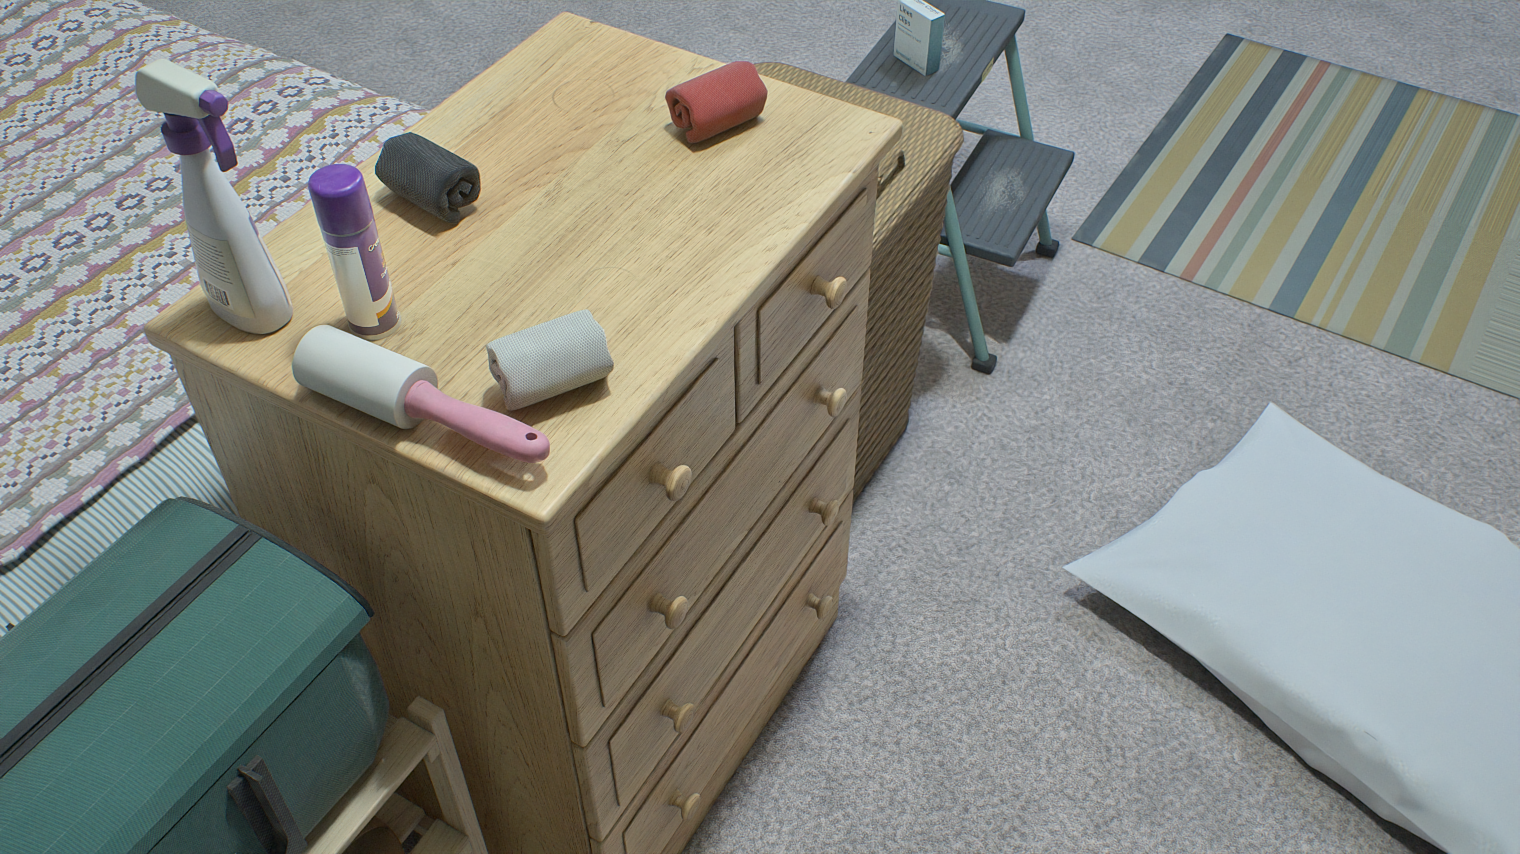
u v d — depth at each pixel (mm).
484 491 1010
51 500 1304
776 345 1302
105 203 1618
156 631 1066
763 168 1288
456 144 1314
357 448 1103
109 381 1417
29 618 1096
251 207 1616
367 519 1182
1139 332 2338
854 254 1401
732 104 1296
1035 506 2067
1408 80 2879
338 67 2918
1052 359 2292
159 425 1371
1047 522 2045
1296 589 1800
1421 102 2815
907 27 2044
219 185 1040
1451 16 3056
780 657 1722
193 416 1385
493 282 1173
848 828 1703
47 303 1491
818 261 1317
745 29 3028
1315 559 1830
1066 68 2916
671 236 1217
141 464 1356
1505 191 2605
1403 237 2510
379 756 1242
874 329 1803
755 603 1547
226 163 1003
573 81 1391
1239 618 1786
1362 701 1686
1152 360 2290
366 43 2985
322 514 1226
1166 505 1949
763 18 3061
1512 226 2531
